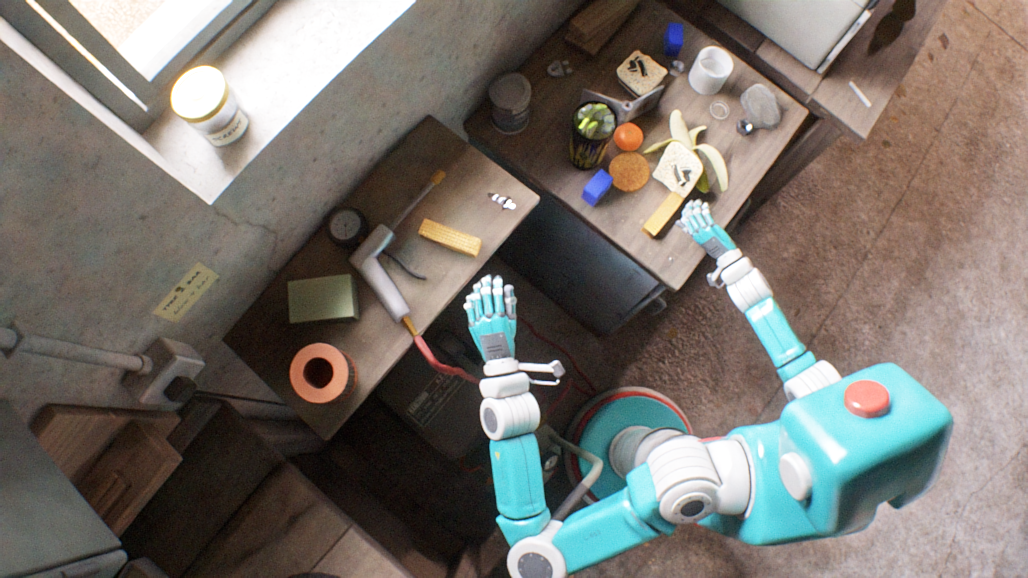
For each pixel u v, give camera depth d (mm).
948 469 1831
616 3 1176
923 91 2159
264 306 956
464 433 1376
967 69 2186
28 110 405
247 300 943
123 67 628
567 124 1171
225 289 862
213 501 1020
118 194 555
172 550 998
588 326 1915
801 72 1286
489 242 974
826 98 1271
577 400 1917
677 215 1127
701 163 1061
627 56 1205
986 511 1790
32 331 559
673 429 1422
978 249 2008
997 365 1908
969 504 1799
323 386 915
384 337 943
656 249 1113
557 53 1208
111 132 497
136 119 694
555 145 1161
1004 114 2139
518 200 990
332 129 818
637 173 1135
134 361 733
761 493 656
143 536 1004
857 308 1967
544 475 1582
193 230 704
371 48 758
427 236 953
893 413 507
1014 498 1795
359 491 1628
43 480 520
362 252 944
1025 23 2251
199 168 710
